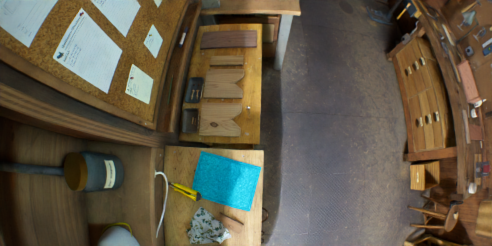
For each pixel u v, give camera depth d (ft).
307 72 5.957
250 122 3.045
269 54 5.432
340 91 5.800
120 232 0.819
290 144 5.444
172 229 2.240
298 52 6.139
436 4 3.556
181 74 2.427
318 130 5.522
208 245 2.194
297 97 5.762
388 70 6.012
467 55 2.775
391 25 6.632
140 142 0.867
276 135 5.509
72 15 0.635
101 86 1.156
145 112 1.929
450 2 2.712
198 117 3.022
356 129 5.508
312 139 5.465
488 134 2.153
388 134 5.446
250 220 2.281
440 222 3.752
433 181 4.521
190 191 2.298
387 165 5.210
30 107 0.213
